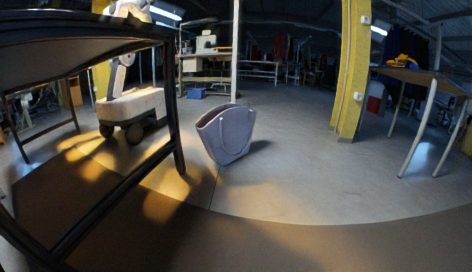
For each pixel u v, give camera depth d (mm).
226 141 846
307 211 575
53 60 308
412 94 1278
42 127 1211
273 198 662
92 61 645
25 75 259
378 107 2463
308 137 1283
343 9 931
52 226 258
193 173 807
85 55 468
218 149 825
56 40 131
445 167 626
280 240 452
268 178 795
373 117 2208
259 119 1659
